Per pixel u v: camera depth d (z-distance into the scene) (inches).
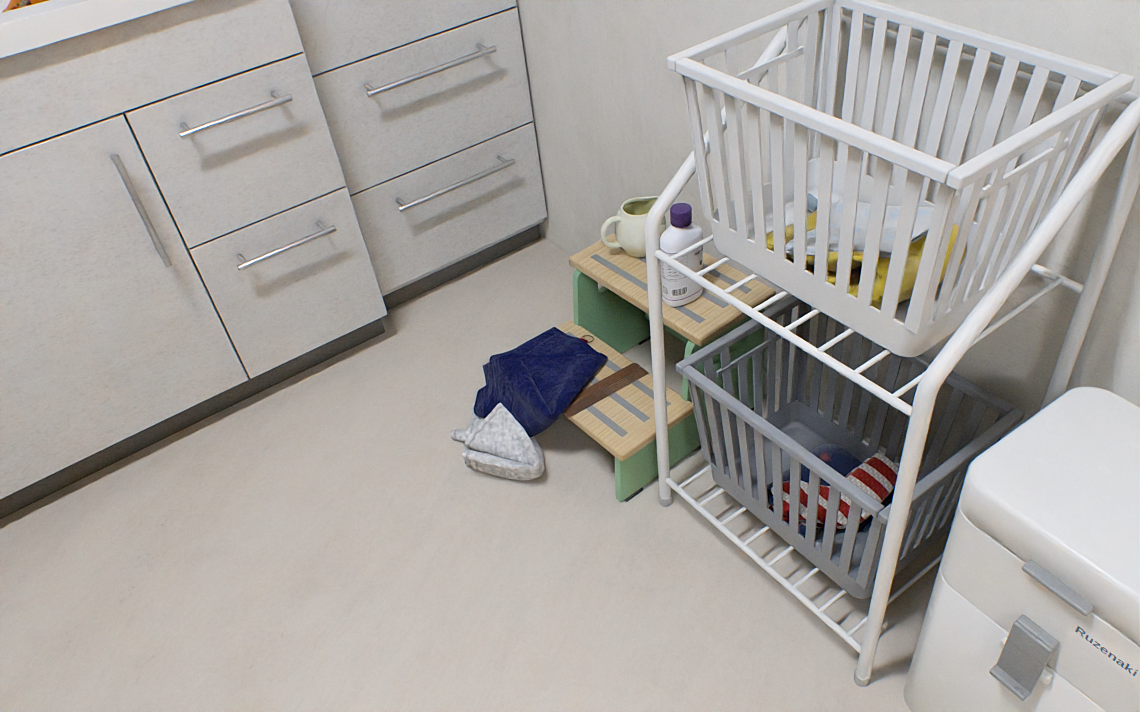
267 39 55.49
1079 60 35.89
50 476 63.76
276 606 55.39
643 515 58.06
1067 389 43.88
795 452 44.29
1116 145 32.44
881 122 45.58
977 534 35.98
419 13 63.96
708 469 57.04
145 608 56.16
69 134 51.41
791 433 58.47
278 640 53.53
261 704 50.46
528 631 52.38
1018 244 36.53
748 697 48.15
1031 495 34.17
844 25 44.65
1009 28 37.69
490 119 72.06
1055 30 36.12
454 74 68.09
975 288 36.39
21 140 50.06
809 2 41.34
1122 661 32.33
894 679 48.19
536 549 56.78
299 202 62.26
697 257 55.21
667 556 55.46
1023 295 43.43
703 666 49.72
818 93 44.36
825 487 52.56
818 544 51.70
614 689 49.17
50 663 53.69
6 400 56.83
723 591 53.23
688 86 38.73
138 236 56.76
